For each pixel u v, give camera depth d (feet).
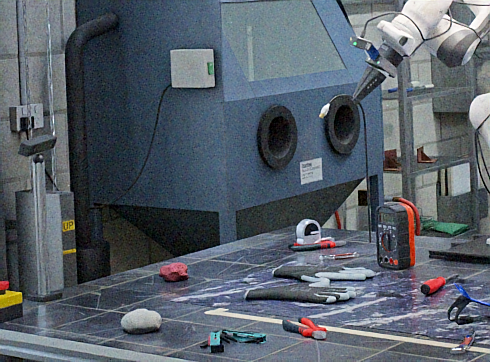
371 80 10.399
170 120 14.802
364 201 17.100
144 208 15.303
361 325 9.421
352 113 16.325
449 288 10.437
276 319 9.717
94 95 15.433
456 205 22.063
